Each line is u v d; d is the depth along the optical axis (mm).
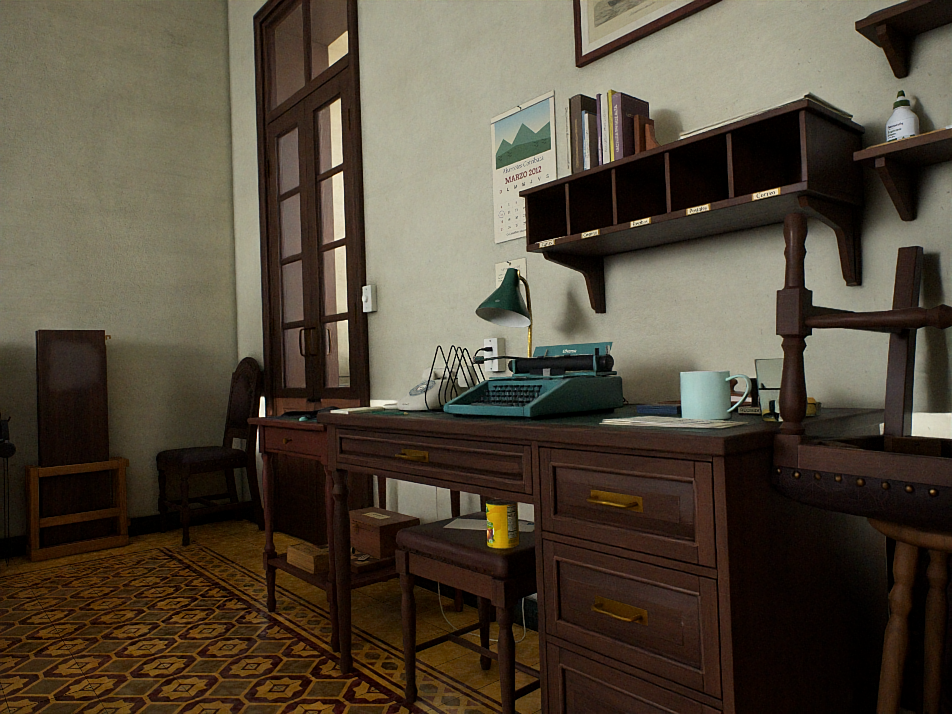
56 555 3397
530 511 2268
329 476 2134
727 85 1704
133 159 3901
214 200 4189
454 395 1915
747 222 1571
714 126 1436
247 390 3918
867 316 1001
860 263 1473
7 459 3214
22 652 2216
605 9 1977
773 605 1109
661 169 1653
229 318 4221
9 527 3459
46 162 3624
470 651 2099
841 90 1498
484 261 2428
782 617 1126
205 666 2058
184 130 4090
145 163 3941
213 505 3775
